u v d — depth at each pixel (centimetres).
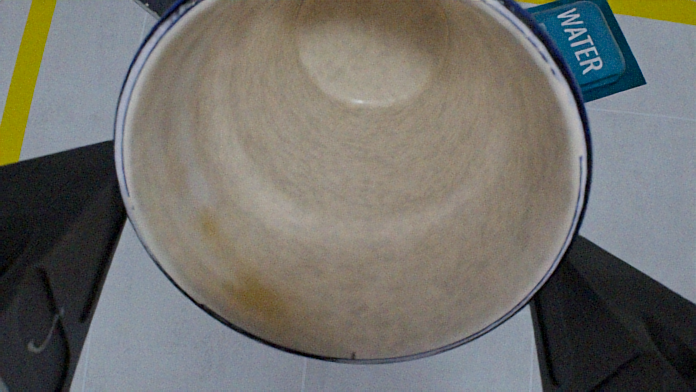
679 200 33.3
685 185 33.5
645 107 34.7
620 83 33.3
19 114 34.9
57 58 35.8
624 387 7.8
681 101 34.8
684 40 35.7
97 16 36.5
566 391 9.2
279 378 31.3
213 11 7.6
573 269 9.7
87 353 31.6
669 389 6.8
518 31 7.0
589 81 32.3
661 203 33.3
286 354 31.6
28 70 35.6
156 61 7.8
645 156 34.0
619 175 33.7
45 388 7.1
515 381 31.1
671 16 36.1
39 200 7.5
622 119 34.5
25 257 6.2
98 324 32.0
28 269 6.0
